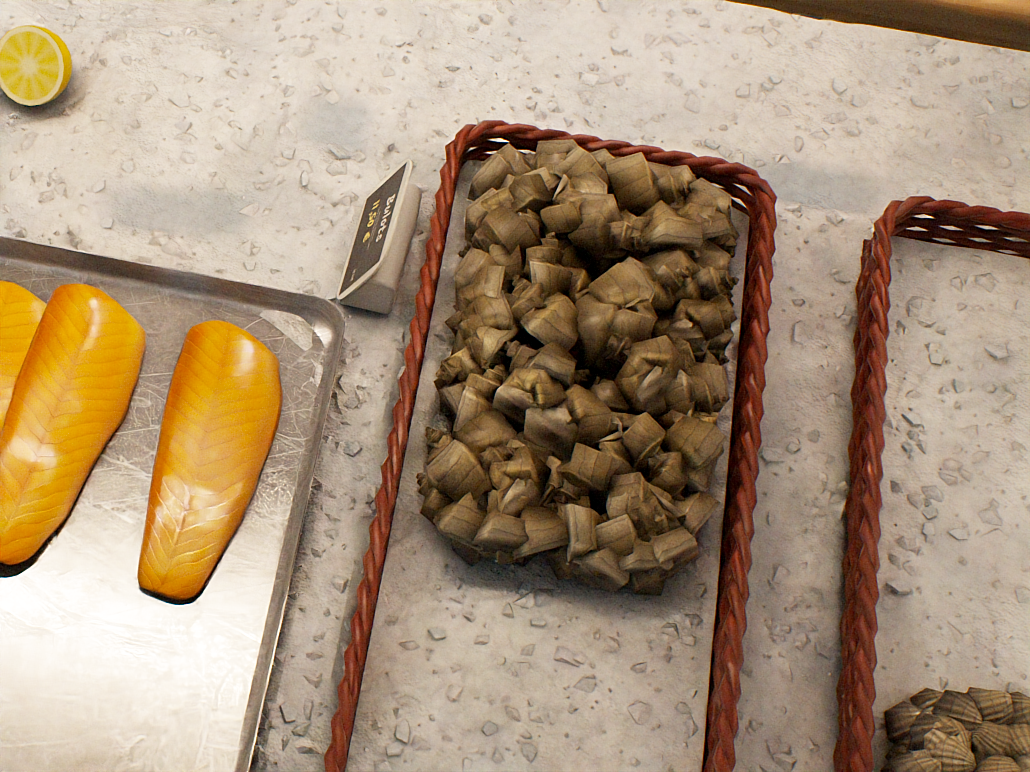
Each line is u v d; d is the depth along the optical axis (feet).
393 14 4.961
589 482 3.972
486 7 4.975
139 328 4.411
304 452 4.275
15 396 4.253
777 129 4.773
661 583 3.985
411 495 4.140
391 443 4.073
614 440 4.017
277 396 4.316
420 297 4.280
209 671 3.995
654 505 3.960
